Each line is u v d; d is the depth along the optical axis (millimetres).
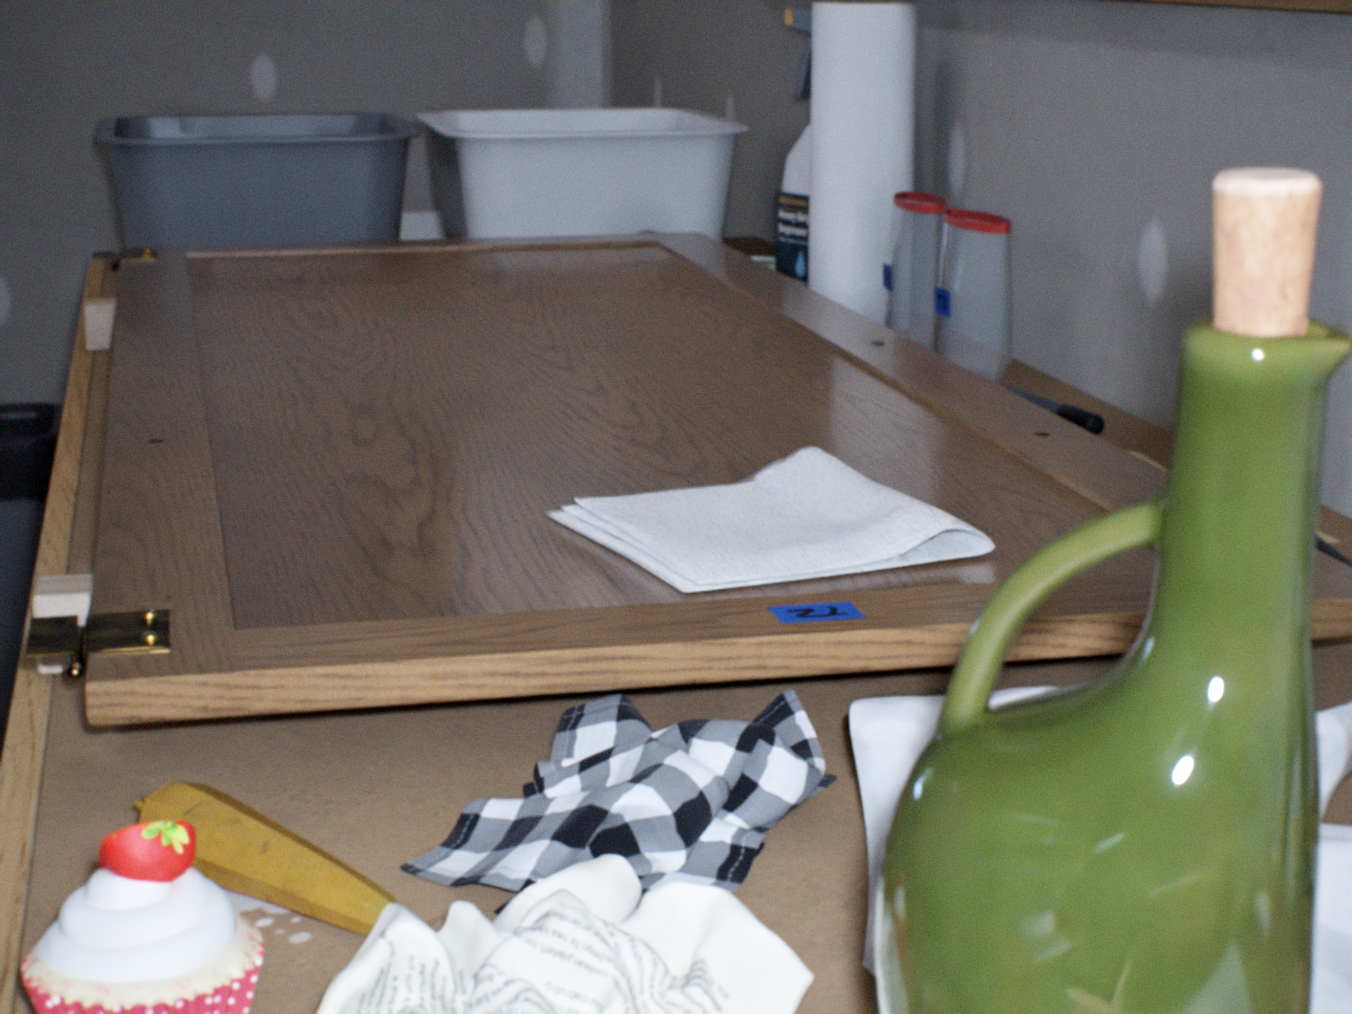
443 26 3441
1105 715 497
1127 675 500
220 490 1180
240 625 947
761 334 1658
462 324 1701
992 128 1886
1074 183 1723
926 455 1264
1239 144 1457
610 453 1269
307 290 1869
